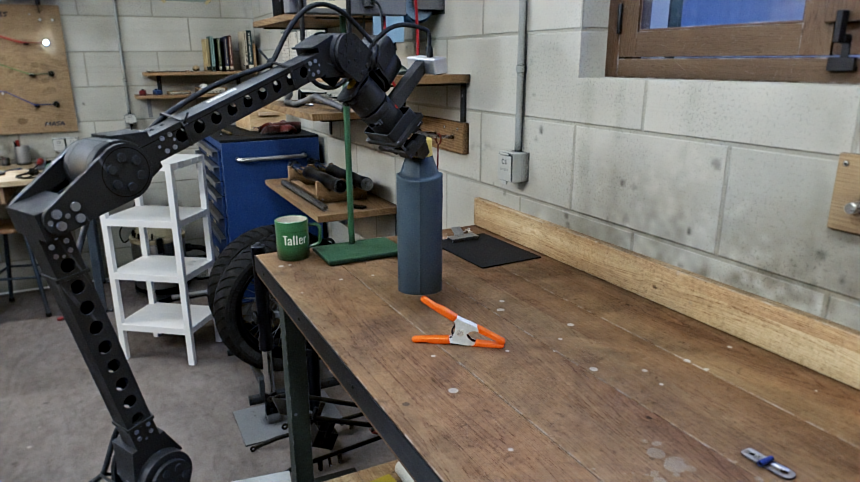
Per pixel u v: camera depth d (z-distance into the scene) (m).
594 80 1.343
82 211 0.658
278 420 2.443
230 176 2.906
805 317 0.970
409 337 1.101
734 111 1.055
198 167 2.912
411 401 0.895
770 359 1.009
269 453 2.260
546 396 0.905
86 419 2.486
